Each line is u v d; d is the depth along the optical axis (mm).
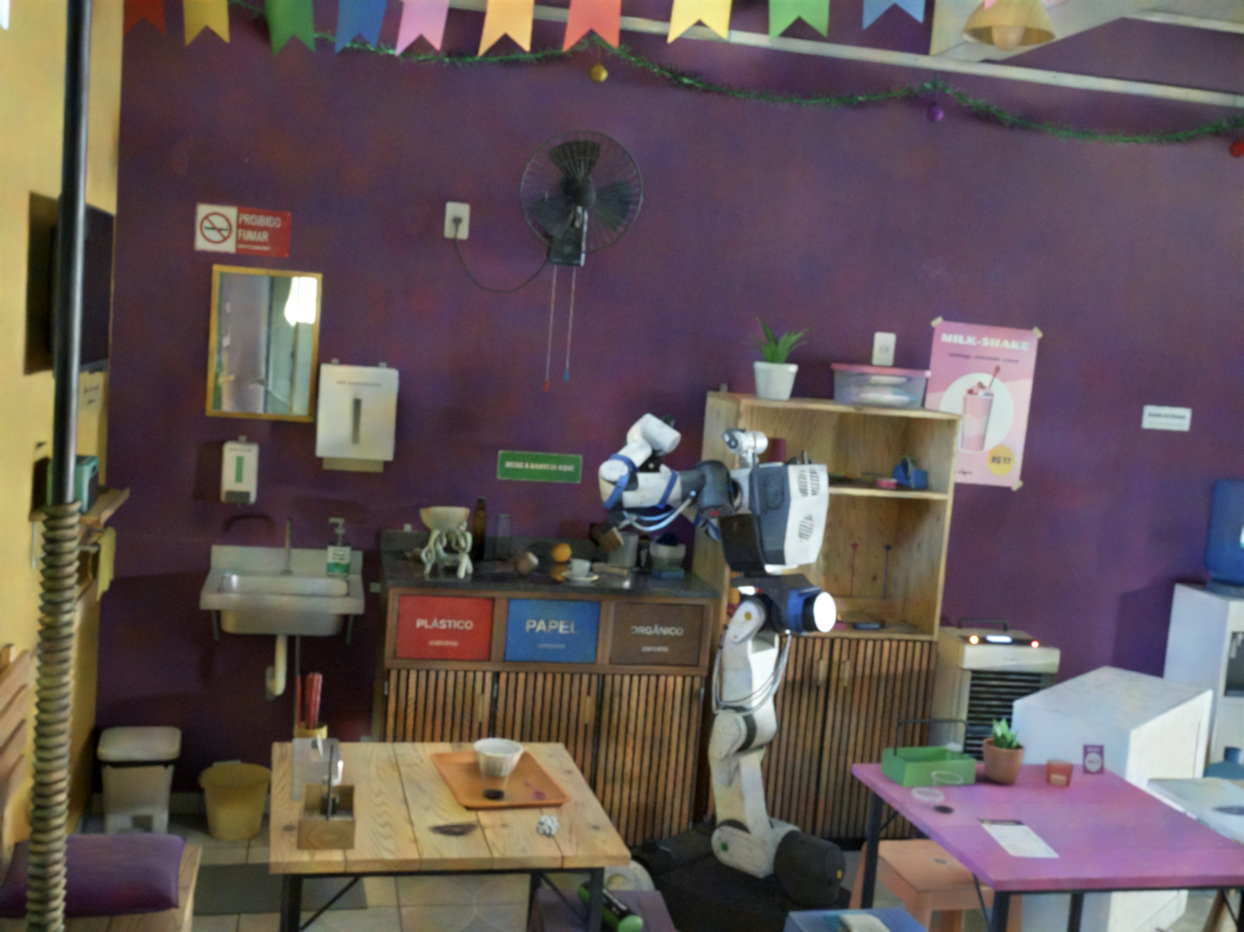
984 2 3380
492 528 4816
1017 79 5017
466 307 4703
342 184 4567
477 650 4352
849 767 4754
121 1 4324
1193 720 4350
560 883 4377
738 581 4031
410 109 4584
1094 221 5156
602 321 4809
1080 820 3140
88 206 3423
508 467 4800
